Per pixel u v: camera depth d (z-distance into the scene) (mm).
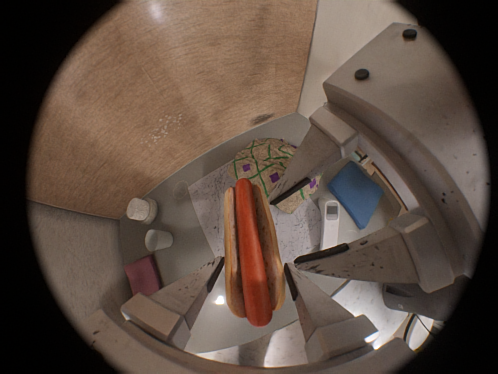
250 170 258
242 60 157
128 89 86
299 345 151
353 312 174
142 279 171
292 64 205
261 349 155
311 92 346
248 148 295
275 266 68
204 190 276
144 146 186
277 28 110
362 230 203
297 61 200
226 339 124
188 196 274
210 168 304
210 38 95
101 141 102
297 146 315
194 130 247
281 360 128
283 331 183
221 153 324
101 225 184
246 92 234
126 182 206
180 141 245
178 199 273
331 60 228
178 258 209
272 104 310
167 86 129
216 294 175
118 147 139
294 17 90
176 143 242
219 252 213
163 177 294
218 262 69
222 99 219
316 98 390
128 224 248
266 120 361
